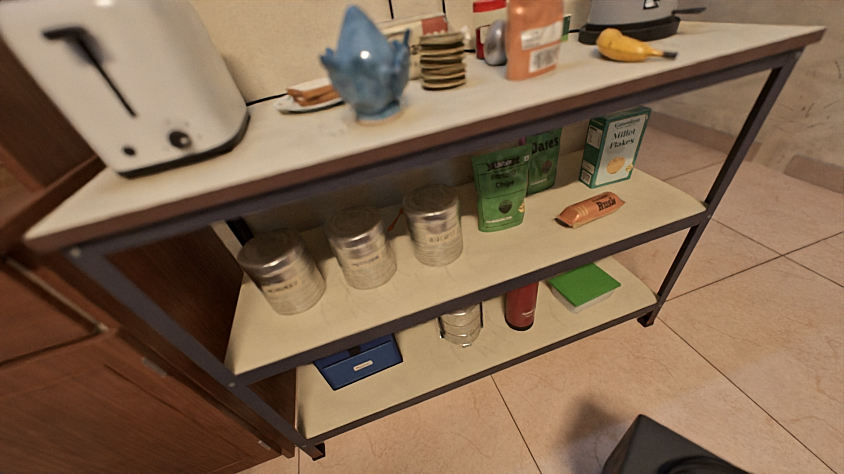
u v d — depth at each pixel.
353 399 0.856
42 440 0.538
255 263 0.574
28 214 0.390
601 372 0.944
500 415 0.893
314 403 0.863
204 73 0.416
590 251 0.685
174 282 0.623
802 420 0.784
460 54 0.521
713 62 0.472
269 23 0.631
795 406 0.809
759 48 0.483
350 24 0.381
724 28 0.587
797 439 0.757
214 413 0.635
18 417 0.494
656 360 0.947
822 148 1.397
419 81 0.614
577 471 0.771
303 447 0.811
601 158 0.804
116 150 0.389
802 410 0.800
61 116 0.488
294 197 0.410
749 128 0.606
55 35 0.301
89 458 0.601
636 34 0.584
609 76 0.466
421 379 0.872
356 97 0.404
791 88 1.433
